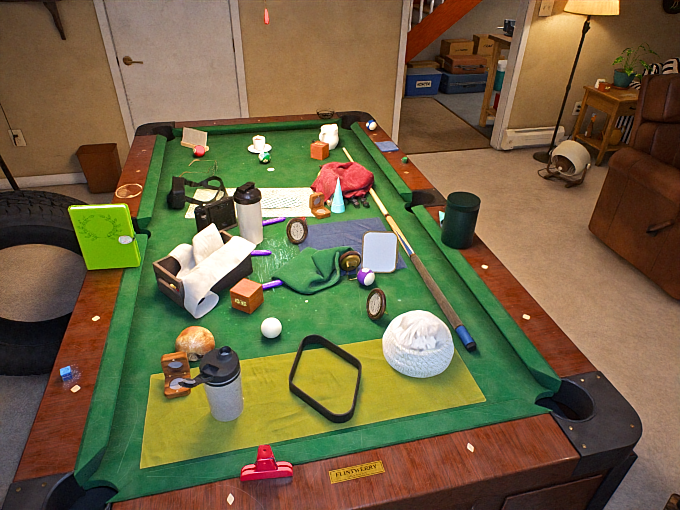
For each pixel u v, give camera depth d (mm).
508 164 4217
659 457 1848
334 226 1790
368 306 1367
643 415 2010
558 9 3878
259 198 1586
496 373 1200
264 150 2390
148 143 2348
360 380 1172
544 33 3966
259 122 2635
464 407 1111
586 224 3351
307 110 3870
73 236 1858
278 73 3654
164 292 1429
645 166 2707
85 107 3475
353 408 1069
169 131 2566
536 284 2760
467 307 1412
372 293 1349
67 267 2825
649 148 2864
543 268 2895
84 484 946
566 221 3382
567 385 1132
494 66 4672
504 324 1291
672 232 2582
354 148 2450
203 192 2003
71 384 1096
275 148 2433
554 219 3403
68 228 1835
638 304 2623
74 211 1344
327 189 1909
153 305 1397
